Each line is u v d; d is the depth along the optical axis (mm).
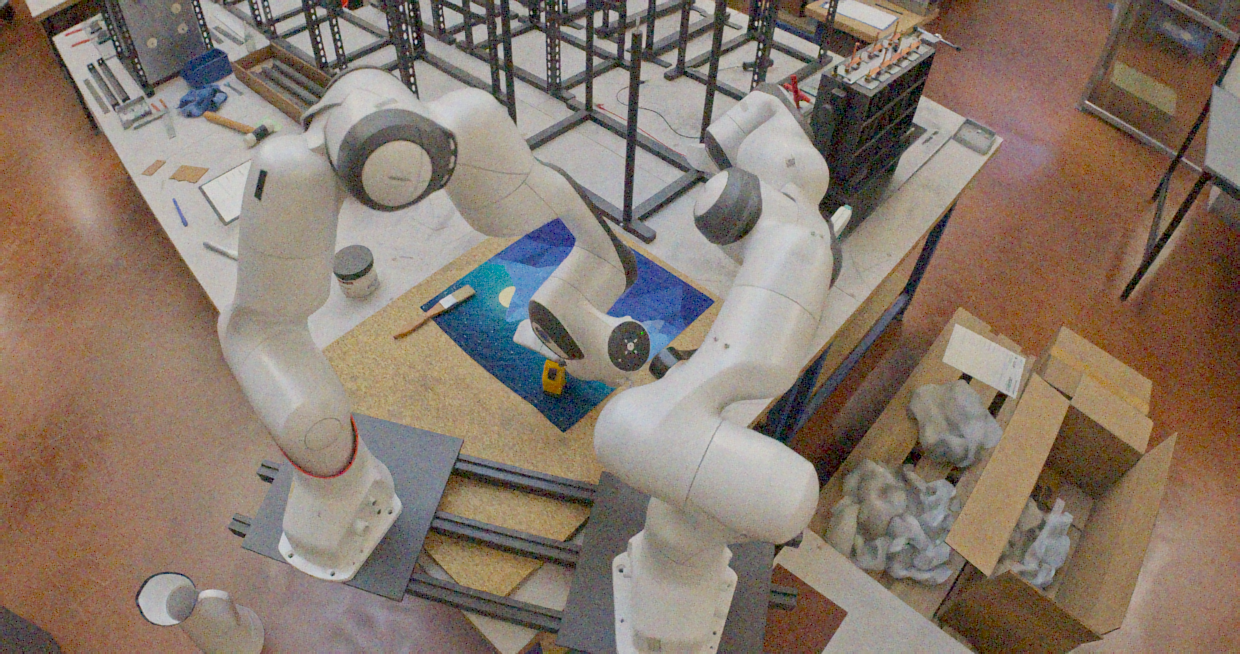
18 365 2215
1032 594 1330
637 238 1543
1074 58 4473
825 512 1892
